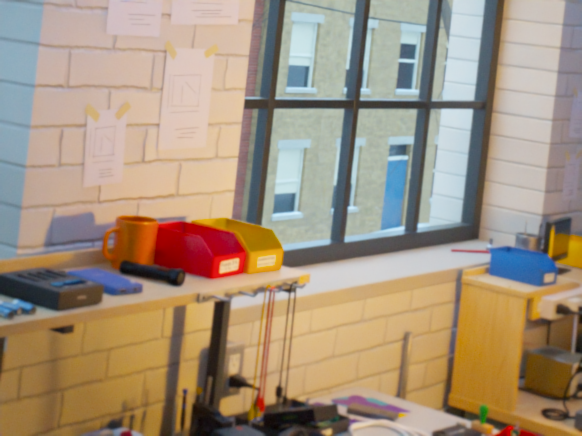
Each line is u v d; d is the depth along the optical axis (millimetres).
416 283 3567
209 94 2821
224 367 2873
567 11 4137
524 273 3708
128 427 2724
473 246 4106
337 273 3464
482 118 4218
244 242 2756
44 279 2250
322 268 3508
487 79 4215
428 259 3803
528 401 3733
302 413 2808
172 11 2705
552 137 4136
